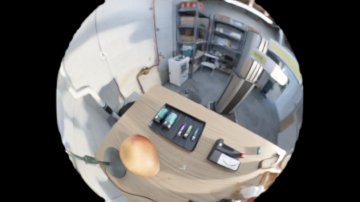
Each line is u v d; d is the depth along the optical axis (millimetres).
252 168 139
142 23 583
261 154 167
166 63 1515
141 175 122
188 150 241
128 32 534
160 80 1628
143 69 1003
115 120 791
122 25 397
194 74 2045
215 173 177
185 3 576
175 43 1386
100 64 465
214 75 2071
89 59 298
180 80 1560
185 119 319
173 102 376
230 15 845
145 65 1092
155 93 411
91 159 65
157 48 1007
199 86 1744
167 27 951
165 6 559
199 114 337
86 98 418
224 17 879
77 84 249
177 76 1492
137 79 1013
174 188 146
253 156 180
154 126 297
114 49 529
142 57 959
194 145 252
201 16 1086
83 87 345
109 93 736
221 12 917
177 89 1671
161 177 174
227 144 246
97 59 398
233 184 120
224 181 144
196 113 340
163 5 521
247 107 1384
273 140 700
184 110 349
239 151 209
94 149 188
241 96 689
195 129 292
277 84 2603
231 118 975
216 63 2079
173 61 1273
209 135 277
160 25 821
